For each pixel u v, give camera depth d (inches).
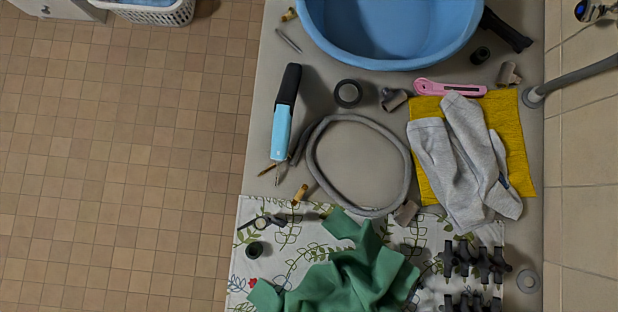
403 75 28.50
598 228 21.75
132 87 65.30
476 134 27.21
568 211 24.43
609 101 21.84
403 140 27.75
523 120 27.93
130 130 64.16
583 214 23.05
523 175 27.26
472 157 26.28
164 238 61.44
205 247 61.19
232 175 62.92
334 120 27.64
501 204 26.00
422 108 28.00
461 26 24.54
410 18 29.01
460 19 25.26
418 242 26.59
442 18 27.72
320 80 28.47
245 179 27.38
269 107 28.17
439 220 26.82
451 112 27.33
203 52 66.19
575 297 23.05
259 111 28.13
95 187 62.73
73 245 61.34
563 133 25.67
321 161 27.55
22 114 64.66
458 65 28.59
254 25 66.90
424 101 28.08
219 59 65.98
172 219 61.89
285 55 28.78
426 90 27.73
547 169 27.07
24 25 67.11
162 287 60.29
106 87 65.32
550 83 25.52
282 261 26.44
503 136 27.72
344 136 27.82
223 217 61.94
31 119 64.53
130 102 64.89
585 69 22.13
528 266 26.37
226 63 65.86
